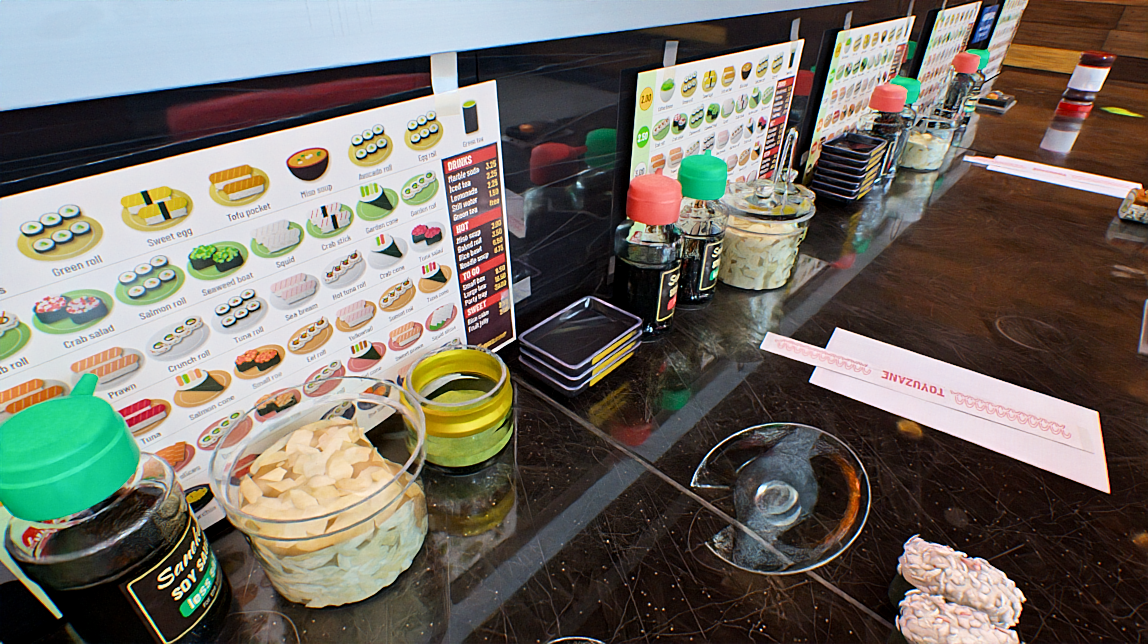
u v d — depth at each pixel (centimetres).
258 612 32.4
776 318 58.9
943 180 95.3
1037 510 39.7
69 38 22.3
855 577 35.1
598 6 41.9
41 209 24.4
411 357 43.0
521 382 49.6
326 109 32.4
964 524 38.5
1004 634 28.0
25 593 30.7
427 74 36.2
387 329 40.4
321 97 32.0
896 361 53.3
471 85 38.9
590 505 39.0
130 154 26.7
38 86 22.1
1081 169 102.5
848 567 35.6
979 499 40.3
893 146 87.4
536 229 49.3
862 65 88.8
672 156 58.8
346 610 32.6
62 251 25.4
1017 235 77.8
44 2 21.4
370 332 39.4
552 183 48.6
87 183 25.1
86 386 25.8
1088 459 43.7
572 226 52.8
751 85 65.3
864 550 36.7
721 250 57.8
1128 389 51.0
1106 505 40.2
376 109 33.5
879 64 94.3
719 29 58.1
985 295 64.0
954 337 57.0
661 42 52.1
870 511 39.2
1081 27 269.3
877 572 35.4
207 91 27.9
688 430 45.1
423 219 39.0
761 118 70.3
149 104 26.5
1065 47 275.6
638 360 52.4
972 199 88.5
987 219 82.1
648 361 52.3
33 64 21.8
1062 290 65.5
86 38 22.6
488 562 35.3
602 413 46.5
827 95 83.0
